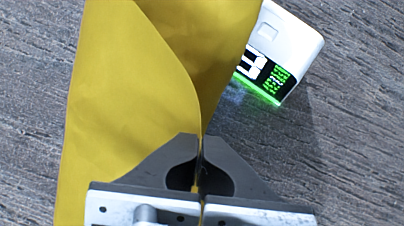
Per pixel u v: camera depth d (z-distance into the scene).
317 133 0.529
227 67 0.454
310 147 0.526
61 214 0.448
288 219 0.269
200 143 0.325
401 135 0.536
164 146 0.323
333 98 0.537
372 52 0.550
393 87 0.545
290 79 0.480
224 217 0.268
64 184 0.442
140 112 0.387
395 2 0.563
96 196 0.265
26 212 0.492
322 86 0.538
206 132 0.520
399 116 0.540
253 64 0.497
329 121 0.532
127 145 0.402
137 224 0.253
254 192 0.298
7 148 0.501
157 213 0.267
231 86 0.530
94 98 0.408
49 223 0.492
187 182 0.322
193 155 0.319
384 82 0.545
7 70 0.515
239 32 0.447
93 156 0.419
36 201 0.495
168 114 0.370
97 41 0.400
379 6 0.560
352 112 0.536
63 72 0.519
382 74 0.546
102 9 0.393
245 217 0.268
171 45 0.453
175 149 0.322
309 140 0.527
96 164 0.420
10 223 0.489
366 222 0.517
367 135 0.533
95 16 0.400
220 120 0.523
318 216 0.514
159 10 0.452
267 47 0.467
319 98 0.536
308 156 0.524
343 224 0.515
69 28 0.527
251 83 0.528
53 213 0.494
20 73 0.515
